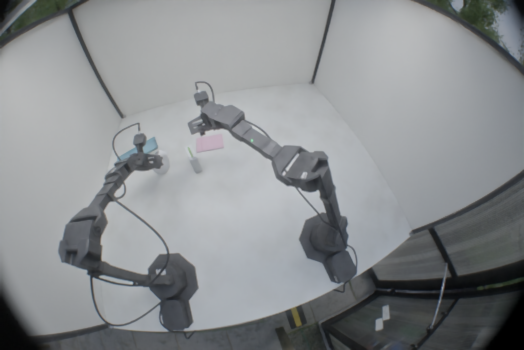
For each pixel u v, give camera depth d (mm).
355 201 699
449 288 420
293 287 494
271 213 660
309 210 672
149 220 596
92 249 170
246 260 548
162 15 579
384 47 568
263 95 1105
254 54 940
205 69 925
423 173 537
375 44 608
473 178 307
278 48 945
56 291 175
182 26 667
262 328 932
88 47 502
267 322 966
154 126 902
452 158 393
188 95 1033
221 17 696
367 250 567
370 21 571
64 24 299
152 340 724
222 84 1054
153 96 935
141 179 700
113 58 629
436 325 280
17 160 175
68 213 372
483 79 210
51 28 233
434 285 529
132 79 783
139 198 645
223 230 608
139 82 819
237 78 1051
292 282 505
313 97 1133
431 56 374
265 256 560
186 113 973
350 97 907
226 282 495
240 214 650
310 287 492
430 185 504
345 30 749
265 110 1014
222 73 987
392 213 661
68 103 435
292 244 590
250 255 560
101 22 448
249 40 854
